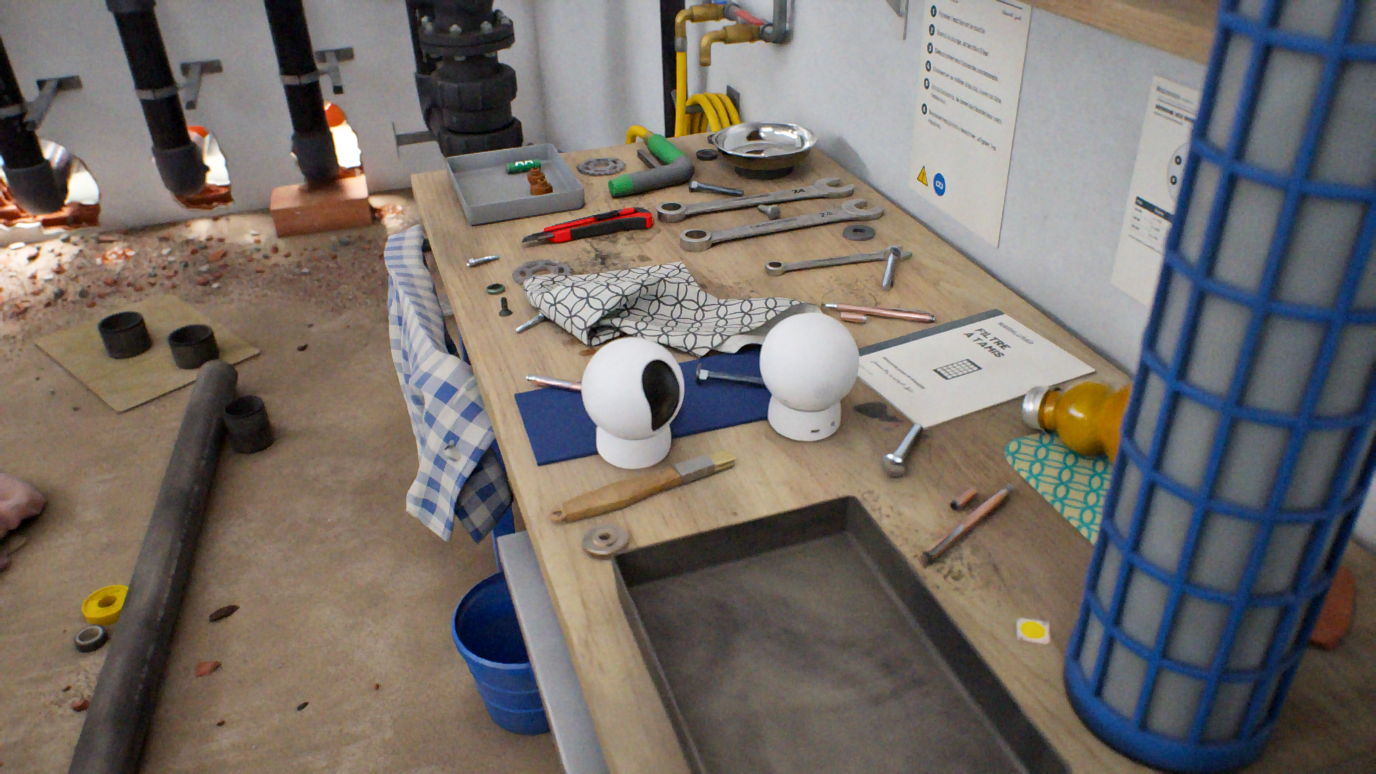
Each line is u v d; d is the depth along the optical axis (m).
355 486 2.265
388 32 3.473
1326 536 0.542
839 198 1.434
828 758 0.657
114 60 3.250
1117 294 1.054
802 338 0.898
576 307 1.107
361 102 3.554
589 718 0.800
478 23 2.390
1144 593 0.602
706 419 0.979
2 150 3.055
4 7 3.088
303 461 2.348
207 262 3.256
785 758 0.658
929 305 1.166
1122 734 0.647
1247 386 0.510
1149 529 0.585
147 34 3.026
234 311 2.973
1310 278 0.472
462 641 1.659
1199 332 0.520
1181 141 0.932
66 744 1.701
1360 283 0.467
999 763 0.650
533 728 1.678
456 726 1.711
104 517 2.197
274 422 2.485
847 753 0.660
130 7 2.965
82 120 3.303
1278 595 0.566
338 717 1.733
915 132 1.360
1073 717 0.682
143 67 3.060
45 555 2.099
